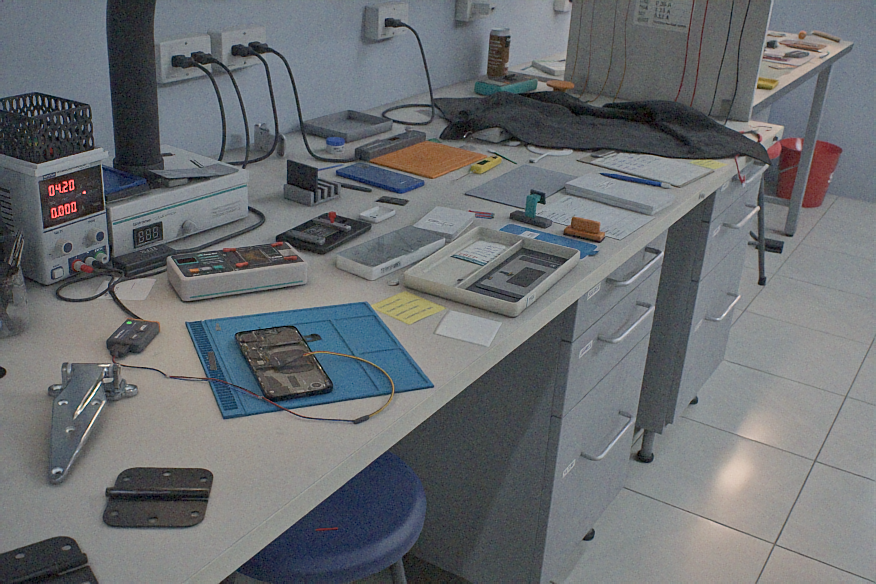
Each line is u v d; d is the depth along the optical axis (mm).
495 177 1869
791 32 4423
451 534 1823
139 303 1276
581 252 1537
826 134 4485
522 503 1709
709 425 2601
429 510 1833
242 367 1135
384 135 2093
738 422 2623
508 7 2763
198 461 963
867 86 4330
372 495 1398
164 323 1229
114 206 1360
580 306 1538
